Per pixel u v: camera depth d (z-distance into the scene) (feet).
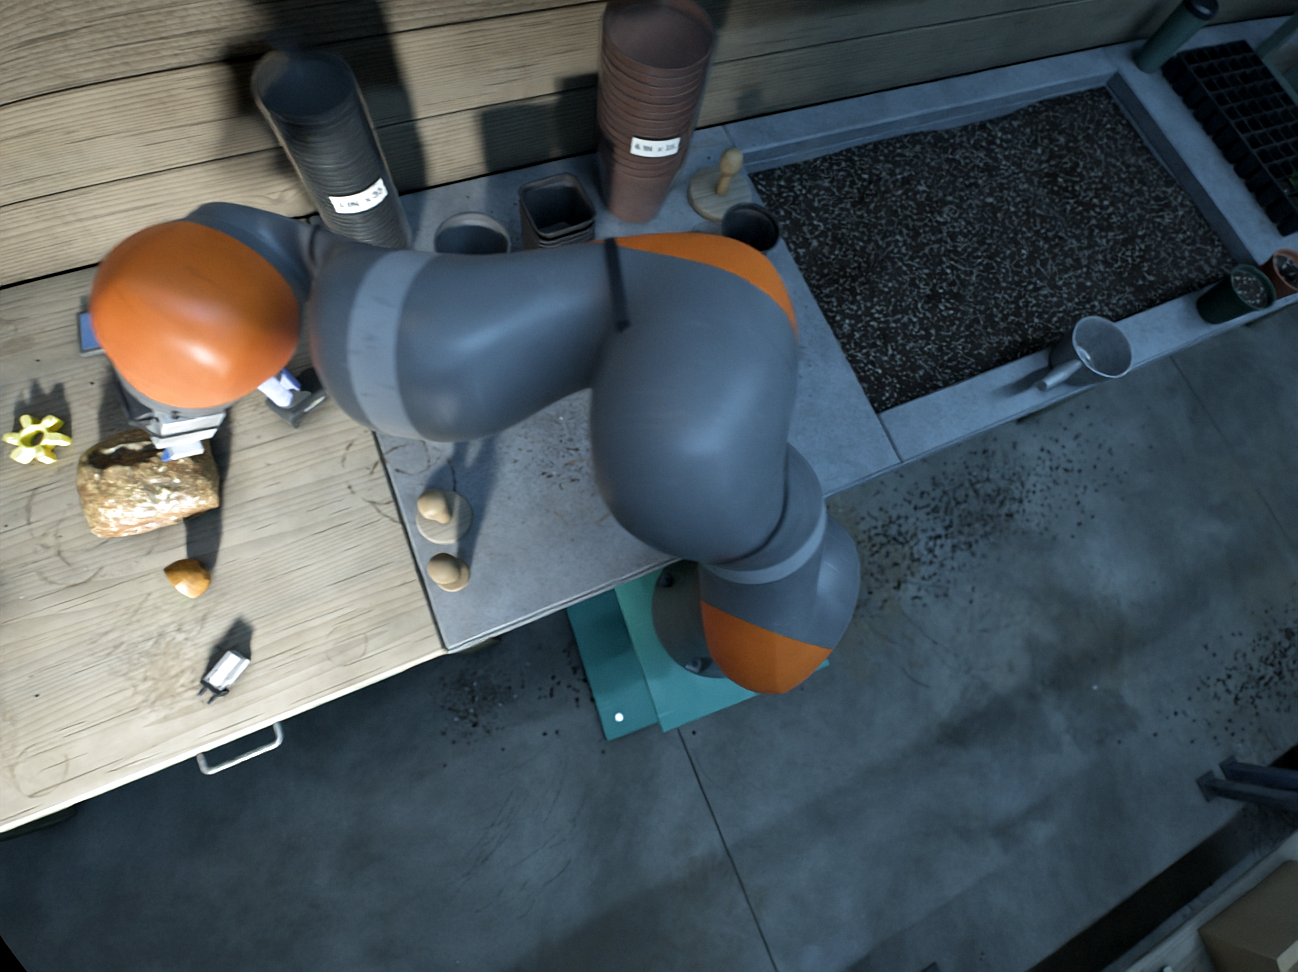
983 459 6.851
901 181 4.355
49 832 4.536
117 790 4.693
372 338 1.231
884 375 3.782
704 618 2.201
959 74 4.624
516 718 5.318
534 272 1.289
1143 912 5.663
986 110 4.643
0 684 2.473
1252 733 6.386
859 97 4.274
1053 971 5.387
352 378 1.268
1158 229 4.537
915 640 6.102
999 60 4.540
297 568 2.797
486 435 1.418
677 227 3.694
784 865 5.305
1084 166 4.613
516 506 3.045
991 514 6.661
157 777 4.762
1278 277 4.020
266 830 4.778
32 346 2.893
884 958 5.209
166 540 2.740
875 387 3.771
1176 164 4.719
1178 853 5.881
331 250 1.436
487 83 3.038
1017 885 5.559
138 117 2.511
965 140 4.674
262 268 1.471
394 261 1.292
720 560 1.397
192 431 1.939
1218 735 6.317
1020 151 4.707
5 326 2.899
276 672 2.657
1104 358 3.815
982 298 4.119
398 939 4.707
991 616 6.307
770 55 3.621
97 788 2.426
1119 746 6.111
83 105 2.379
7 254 2.807
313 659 2.696
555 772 5.240
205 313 1.307
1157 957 4.611
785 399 1.224
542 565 2.981
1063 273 4.356
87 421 2.834
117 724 2.503
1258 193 4.676
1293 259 4.139
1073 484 6.947
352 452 2.993
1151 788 6.033
